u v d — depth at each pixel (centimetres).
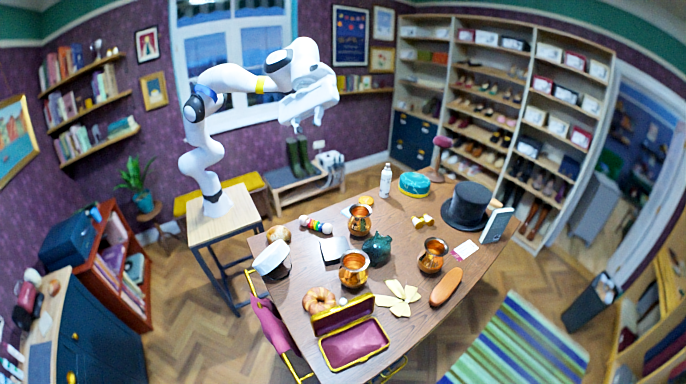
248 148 218.0
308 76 57.2
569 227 207.0
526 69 152.1
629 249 97.4
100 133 117.1
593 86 100.9
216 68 64.5
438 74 251.9
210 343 118.2
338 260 78.7
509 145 188.4
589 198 163.1
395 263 79.5
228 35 162.0
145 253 158.7
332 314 54.1
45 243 50.1
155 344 104.8
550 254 176.1
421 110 288.2
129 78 116.5
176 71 151.0
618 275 101.9
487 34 152.9
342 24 201.9
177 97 152.7
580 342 87.8
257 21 169.6
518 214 215.0
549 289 141.8
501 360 102.9
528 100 156.5
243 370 106.8
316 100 55.3
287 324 59.3
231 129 198.0
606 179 149.1
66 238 59.0
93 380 33.2
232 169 218.0
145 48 112.9
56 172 81.4
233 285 162.3
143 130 145.1
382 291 69.8
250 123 203.5
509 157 183.5
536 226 184.4
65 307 40.6
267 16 171.8
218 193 109.1
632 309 69.0
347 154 299.4
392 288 70.2
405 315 60.6
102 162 127.7
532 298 139.2
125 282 111.7
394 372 55.1
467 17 160.7
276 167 248.2
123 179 148.3
